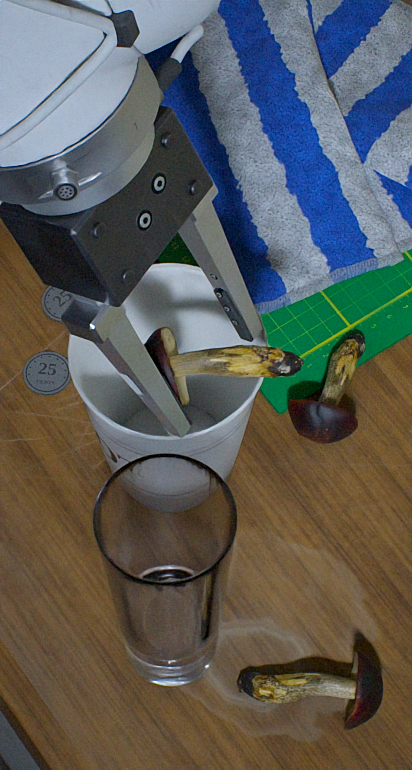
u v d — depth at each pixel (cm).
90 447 106.5
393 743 99.0
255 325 91.6
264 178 111.9
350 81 116.0
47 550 103.8
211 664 101.0
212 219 87.2
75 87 73.7
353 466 105.9
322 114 112.1
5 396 107.9
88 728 99.5
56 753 98.9
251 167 112.3
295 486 105.4
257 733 99.3
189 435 94.4
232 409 104.1
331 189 111.4
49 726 99.5
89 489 105.4
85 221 79.5
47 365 108.5
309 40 114.7
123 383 104.1
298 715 99.7
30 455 106.3
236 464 106.0
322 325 109.4
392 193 112.7
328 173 111.6
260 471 105.8
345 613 102.2
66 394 107.9
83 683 100.6
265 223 111.2
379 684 97.5
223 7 118.6
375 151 112.3
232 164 112.9
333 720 99.6
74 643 101.5
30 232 81.3
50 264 82.6
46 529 104.4
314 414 103.8
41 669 100.9
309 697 100.1
